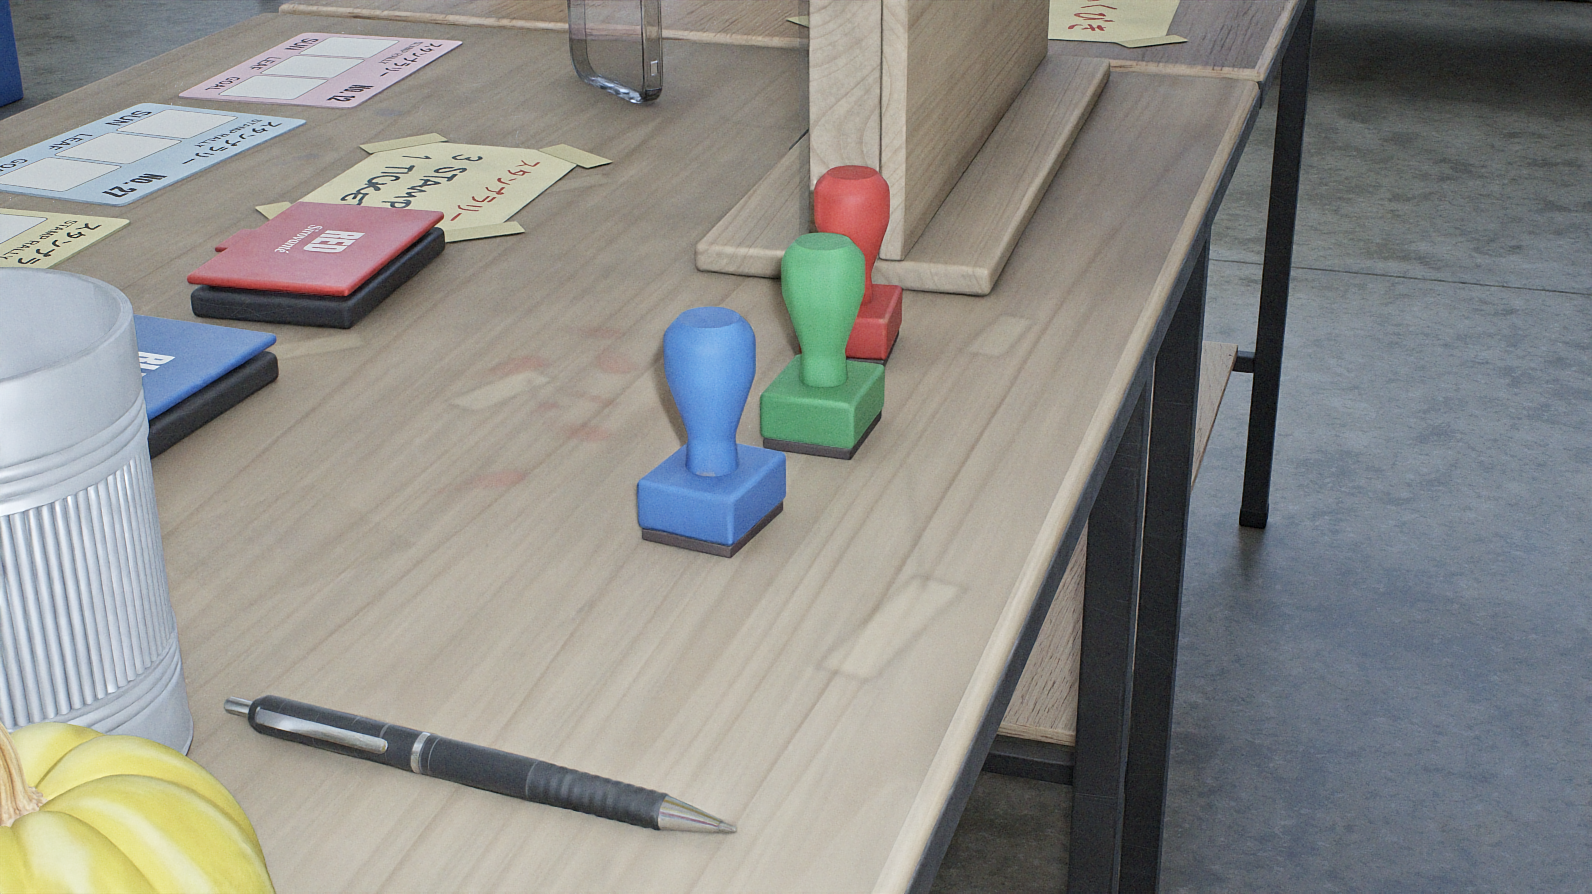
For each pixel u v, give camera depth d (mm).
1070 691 1512
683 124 1046
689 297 818
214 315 797
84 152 1002
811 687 549
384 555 619
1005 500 651
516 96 1097
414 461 680
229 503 652
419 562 615
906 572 607
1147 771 1429
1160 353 1308
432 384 739
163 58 1177
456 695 546
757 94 1098
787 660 561
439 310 807
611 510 646
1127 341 773
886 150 802
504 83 1122
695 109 1072
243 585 602
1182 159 986
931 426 703
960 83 894
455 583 603
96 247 878
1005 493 655
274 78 1130
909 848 484
